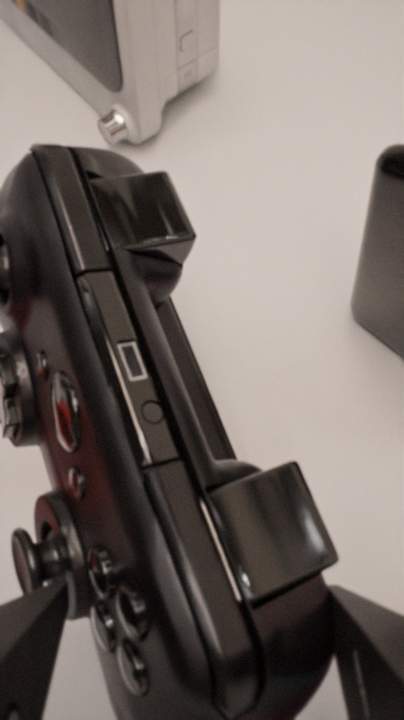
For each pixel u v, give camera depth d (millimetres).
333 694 180
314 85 265
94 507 114
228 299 232
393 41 269
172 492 102
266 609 100
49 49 275
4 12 297
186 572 96
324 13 281
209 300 233
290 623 103
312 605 109
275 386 218
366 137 251
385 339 210
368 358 217
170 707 98
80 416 114
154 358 116
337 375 216
